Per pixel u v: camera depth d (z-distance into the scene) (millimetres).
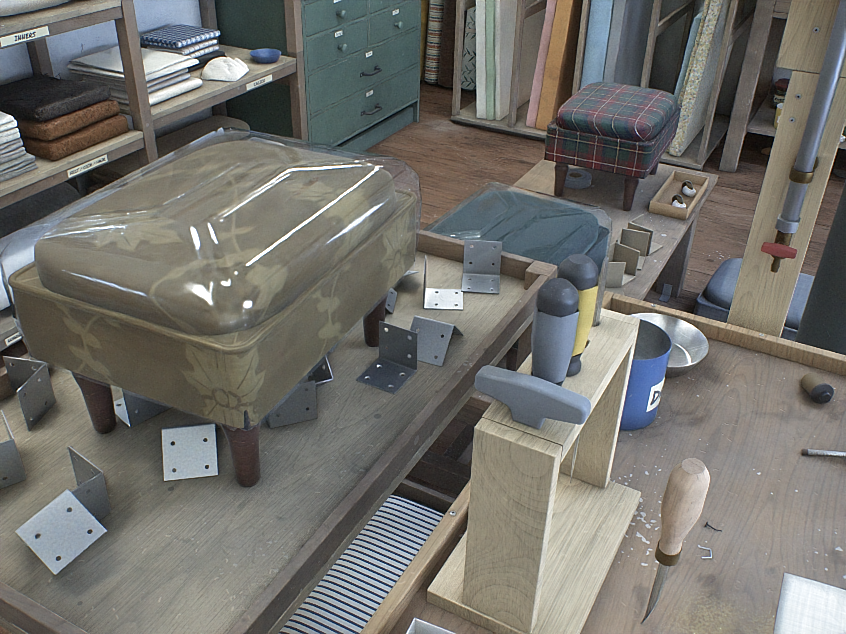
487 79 4085
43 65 2724
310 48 3286
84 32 2881
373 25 3643
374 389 1092
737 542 794
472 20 4508
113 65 2726
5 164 2286
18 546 858
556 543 768
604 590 744
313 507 912
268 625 773
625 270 2103
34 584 818
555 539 773
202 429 959
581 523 790
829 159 1043
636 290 2041
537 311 589
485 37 3984
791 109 1038
